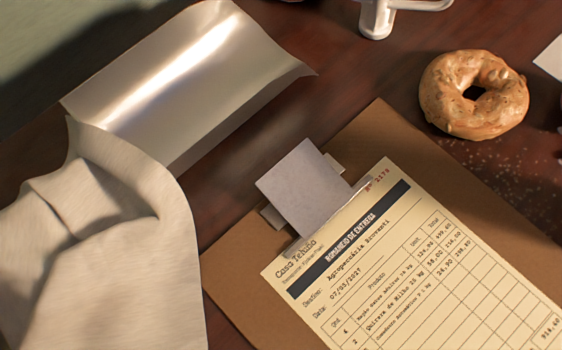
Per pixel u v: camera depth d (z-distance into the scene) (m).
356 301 0.407
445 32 0.509
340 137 0.464
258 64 0.500
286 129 0.473
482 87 0.483
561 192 0.440
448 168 0.449
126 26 0.562
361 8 0.493
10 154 0.472
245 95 0.484
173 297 0.414
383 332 0.397
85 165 0.407
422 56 0.499
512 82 0.453
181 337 0.403
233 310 0.408
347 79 0.491
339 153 0.458
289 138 0.469
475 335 0.394
